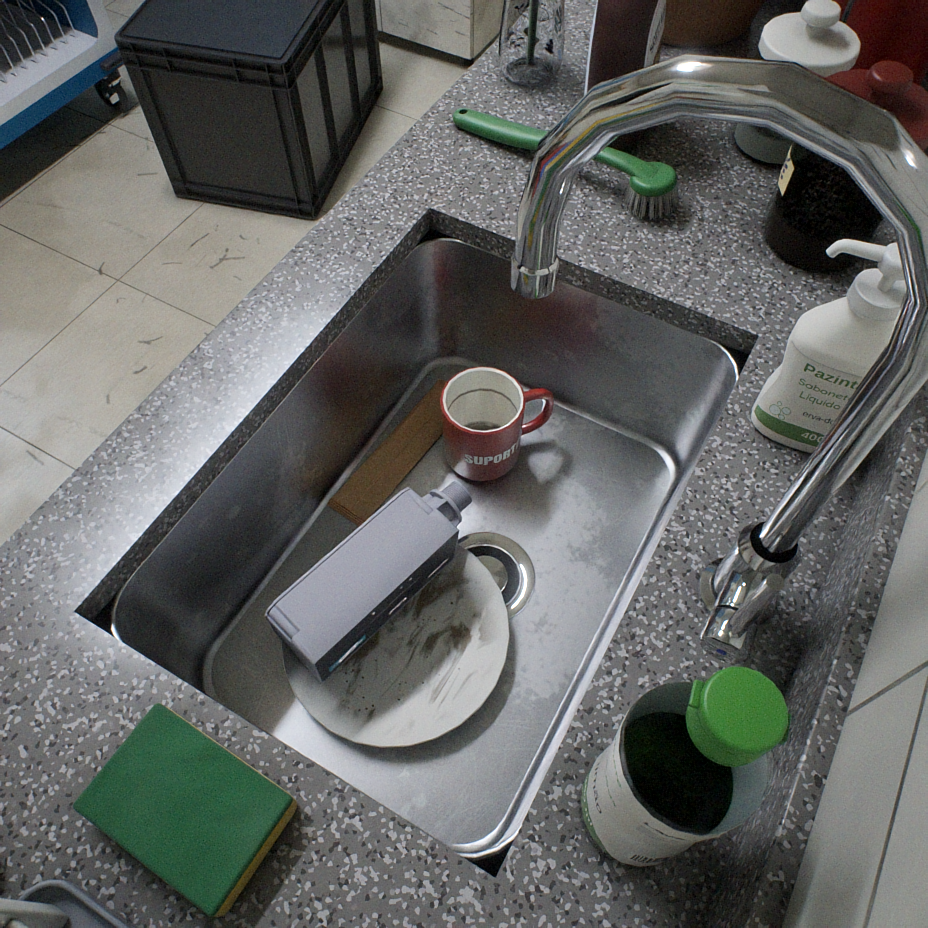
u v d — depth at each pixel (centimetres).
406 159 77.2
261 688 68.0
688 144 78.5
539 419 79.3
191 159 195.2
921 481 47.5
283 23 173.5
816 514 41.4
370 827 45.2
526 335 79.7
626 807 34.4
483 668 67.4
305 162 189.7
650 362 73.7
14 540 55.0
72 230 199.3
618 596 72.4
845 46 68.2
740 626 43.4
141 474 57.8
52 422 167.7
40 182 209.2
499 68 85.4
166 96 181.0
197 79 175.0
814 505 40.5
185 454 58.8
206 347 64.3
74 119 223.7
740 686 27.2
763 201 74.0
